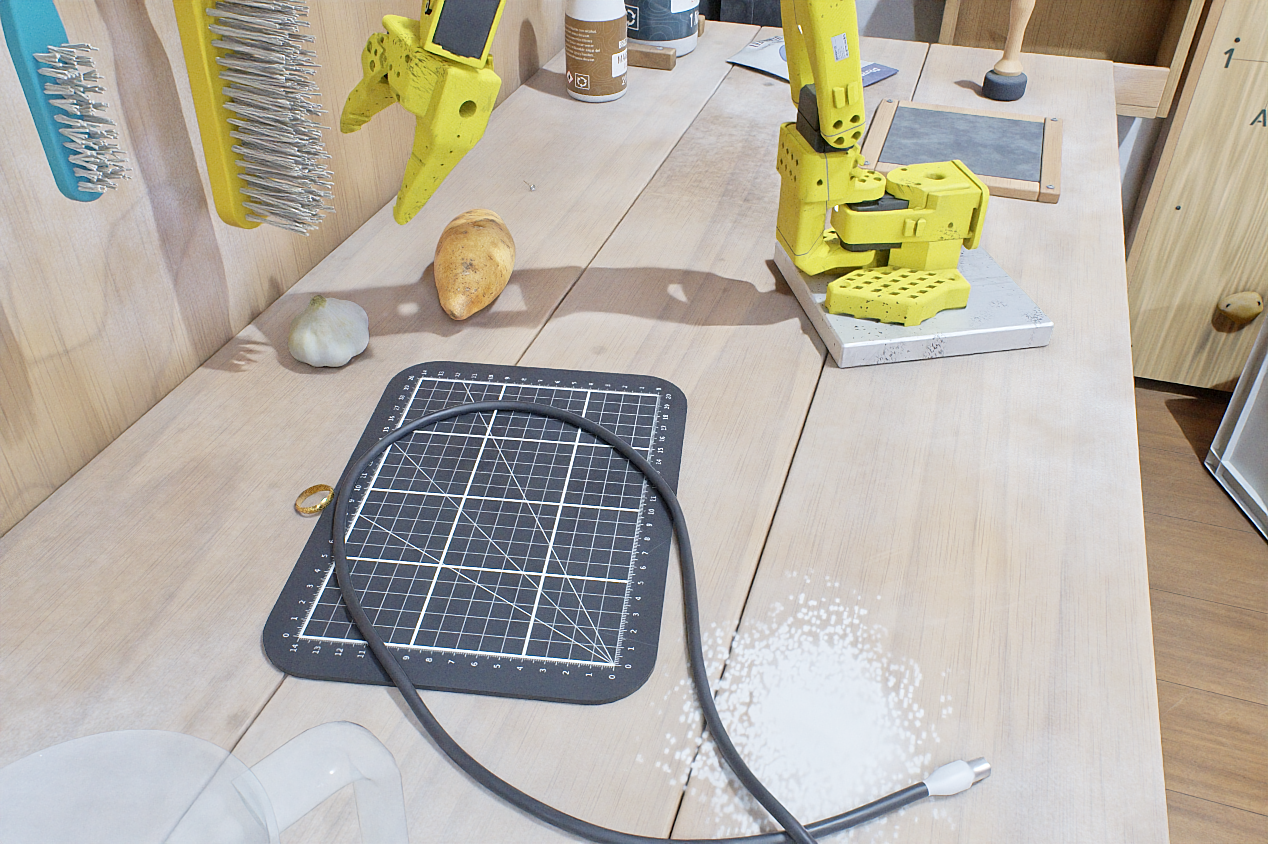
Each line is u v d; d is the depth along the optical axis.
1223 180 1.880
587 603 0.498
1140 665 0.478
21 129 0.504
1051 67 1.078
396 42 0.547
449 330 0.689
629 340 0.682
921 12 1.959
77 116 0.441
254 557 0.526
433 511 0.548
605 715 0.453
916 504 0.560
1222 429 1.917
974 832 0.413
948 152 0.890
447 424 0.605
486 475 0.570
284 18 0.525
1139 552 0.534
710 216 0.819
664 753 0.439
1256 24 1.734
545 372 0.646
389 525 0.539
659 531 0.537
